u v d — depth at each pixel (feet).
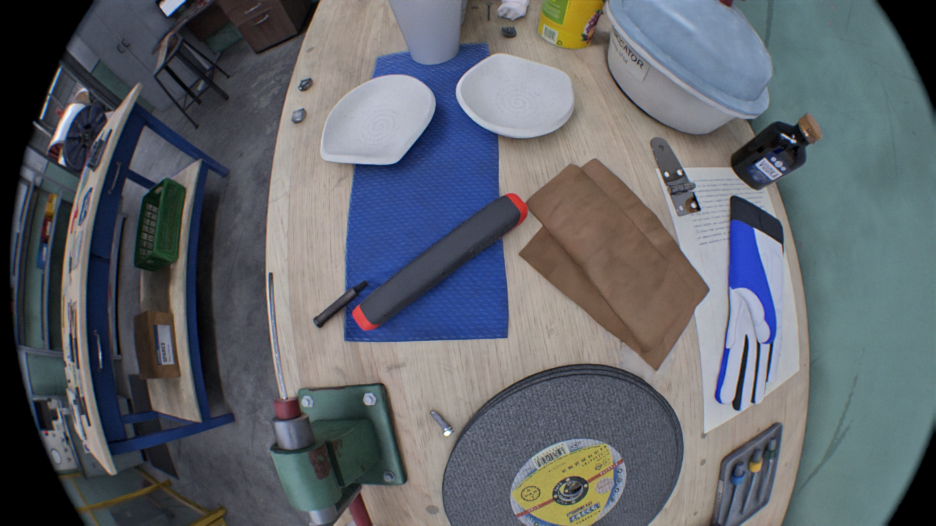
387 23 1.053
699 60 0.562
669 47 0.598
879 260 0.366
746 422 0.746
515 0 0.982
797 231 0.852
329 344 0.806
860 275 0.483
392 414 0.773
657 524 0.685
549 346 0.810
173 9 1.988
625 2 0.648
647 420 0.725
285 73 4.429
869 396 0.341
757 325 0.735
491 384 0.792
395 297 0.713
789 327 0.805
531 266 0.849
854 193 0.464
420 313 0.818
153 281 2.838
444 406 0.780
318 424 0.676
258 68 4.536
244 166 4.026
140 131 1.702
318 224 0.871
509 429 0.727
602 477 0.695
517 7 0.982
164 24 2.126
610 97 0.965
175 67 3.515
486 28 1.034
